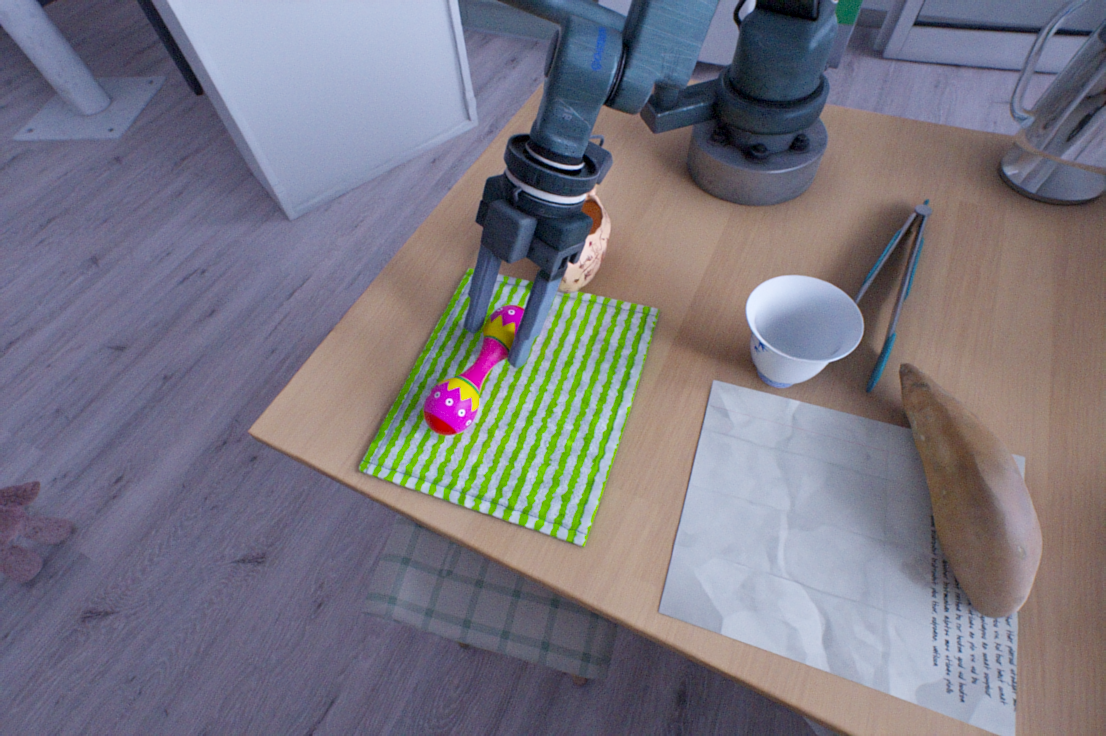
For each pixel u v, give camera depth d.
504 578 0.716
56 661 1.138
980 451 0.401
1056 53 1.907
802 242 0.596
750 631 0.395
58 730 1.070
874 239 0.591
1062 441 0.455
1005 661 0.375
